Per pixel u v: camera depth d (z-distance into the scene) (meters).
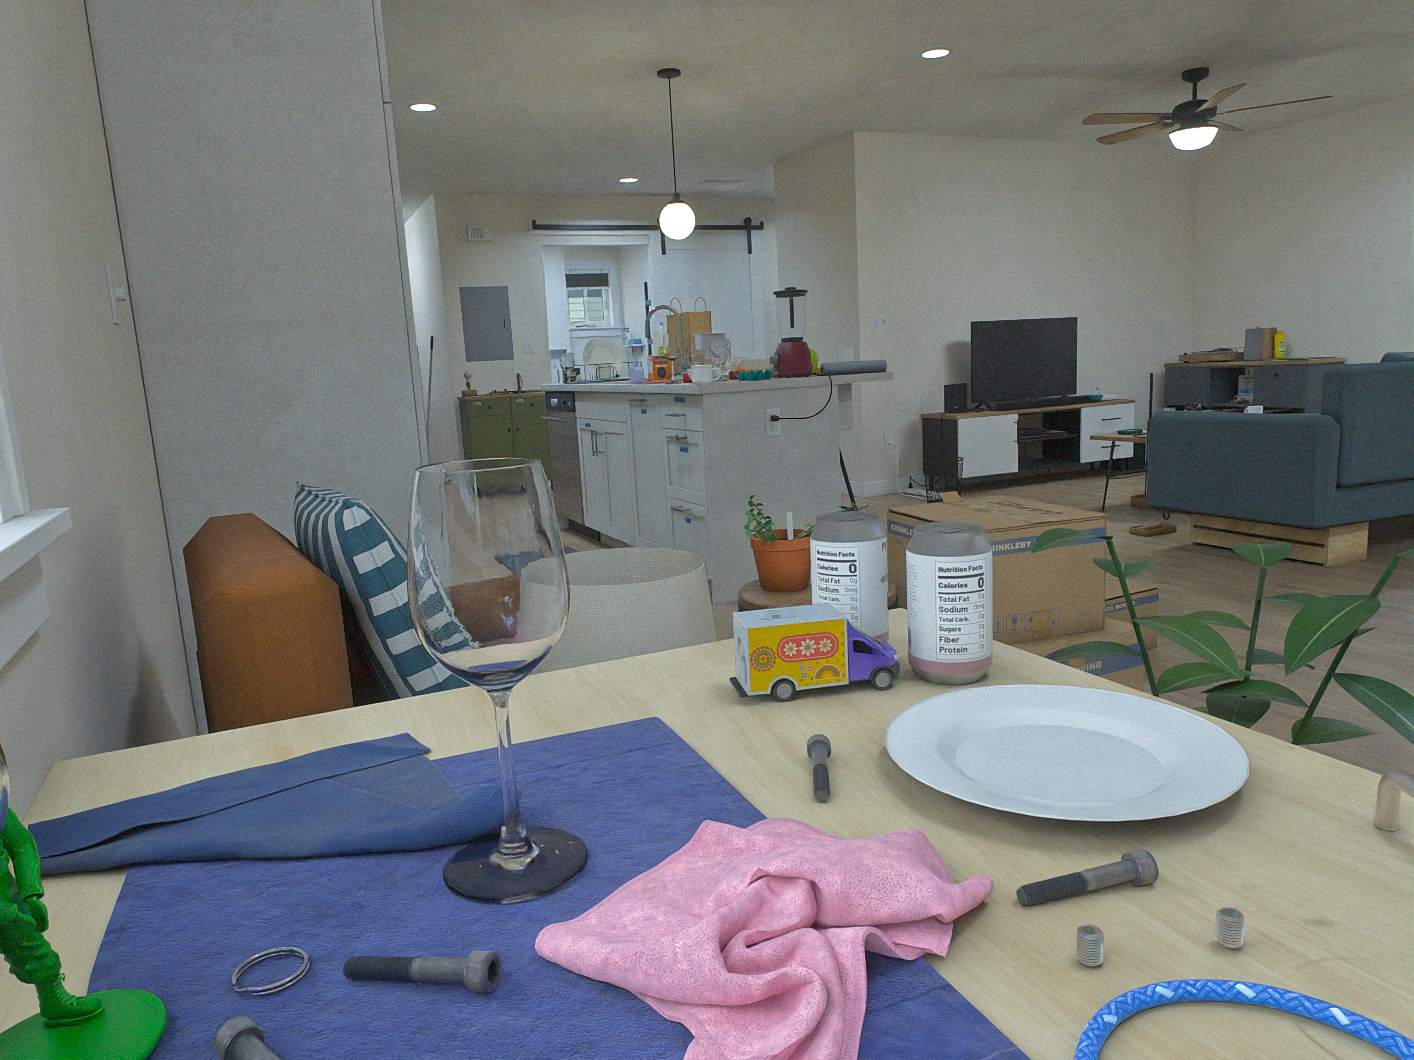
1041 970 0.416
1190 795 0.532
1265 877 0.477
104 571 1.426
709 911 0.457
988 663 0.772
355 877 0.518
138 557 1.786
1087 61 5.141
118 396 1.807
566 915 0.471
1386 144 6.467
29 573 0.935
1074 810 0.522
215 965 0.446
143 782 0.669
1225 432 4.259
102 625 1.356
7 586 0.855
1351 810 0.538
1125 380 7.748
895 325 6.795
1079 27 4.571
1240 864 0.490
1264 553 1.732
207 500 2.310
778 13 4.159
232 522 1.477
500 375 8.223
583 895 0.488
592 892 0.490
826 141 6.736
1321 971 0.405
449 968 0.415
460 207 7.903
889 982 0.408
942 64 5.048
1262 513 4.142
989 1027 0.378
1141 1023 0.381
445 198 7.846
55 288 1.344
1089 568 2.054
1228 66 5.392
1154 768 0.592
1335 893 0.460
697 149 6.762
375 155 2.355
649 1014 0.396
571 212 8.276
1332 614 1.415
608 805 0.586
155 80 2.152
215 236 2.241
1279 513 4.068
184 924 0.482
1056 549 2.020
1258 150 7.274
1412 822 0.521
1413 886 0.462
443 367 8.359
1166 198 7.658
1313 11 4.528
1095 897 0.468
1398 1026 0.371
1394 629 3.268
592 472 5.426
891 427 6.900
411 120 5.571
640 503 4.778
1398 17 4.689
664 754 0.657
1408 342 6.493
